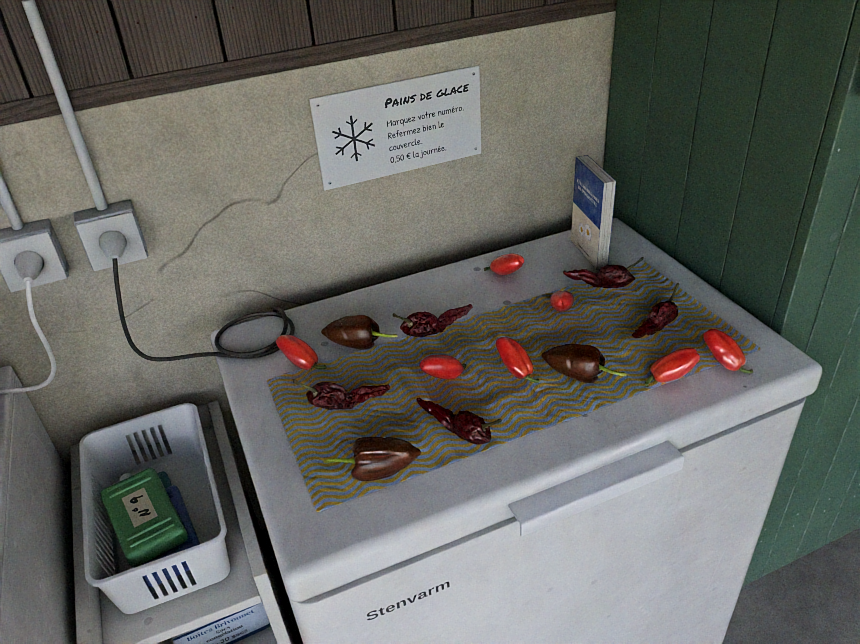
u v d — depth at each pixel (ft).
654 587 3.895
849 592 5.416
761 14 3.226
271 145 3.803
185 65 3.423
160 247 3.854
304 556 2.686
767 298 3.703
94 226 3.499
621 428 3.119
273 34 3.505
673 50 3.823
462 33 3.891
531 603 3.442
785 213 3.432
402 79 3.900
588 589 3.600
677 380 3.343
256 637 5.139
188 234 3.879
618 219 4.596
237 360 3.655
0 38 3.062
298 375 3.527
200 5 3.311
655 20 3.884
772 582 5.529
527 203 4.693
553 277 4.095
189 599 3.565
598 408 3.221
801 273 3.474
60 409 4.124
